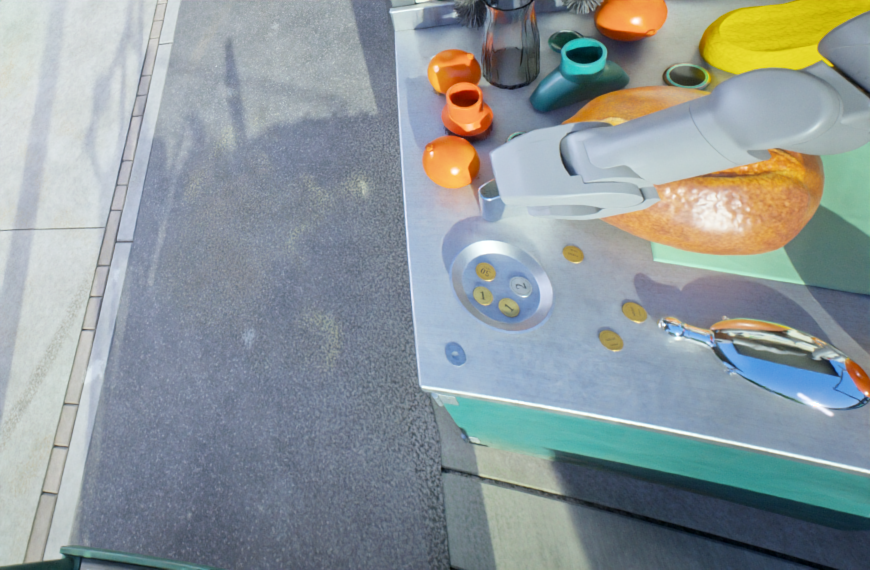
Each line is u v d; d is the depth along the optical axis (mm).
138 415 1824
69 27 2907
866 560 1278
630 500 1389
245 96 2289
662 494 1380
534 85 990
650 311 795
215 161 2182
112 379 1908
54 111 2633
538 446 1217
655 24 923
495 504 1449
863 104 527
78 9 2956
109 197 2271
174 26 2645
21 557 1760
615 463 1182
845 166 809
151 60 2587
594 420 782
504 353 819
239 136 2201
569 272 841
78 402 1918
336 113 2100
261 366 1760
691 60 932
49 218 2327
